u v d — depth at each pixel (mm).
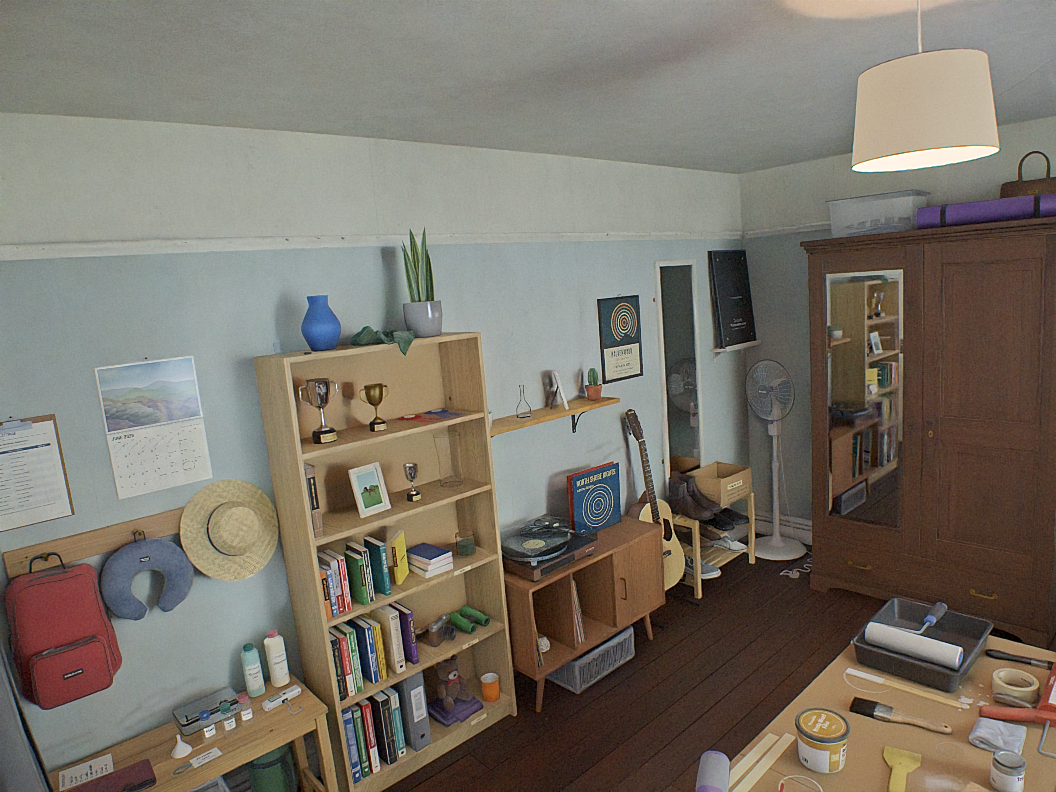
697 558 3749
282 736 2128
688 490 3931
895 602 1989
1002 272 2832
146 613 2143
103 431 2031
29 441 1896
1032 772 1324
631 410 3631
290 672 2440
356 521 2380
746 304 4354
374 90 1994
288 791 2279
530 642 2766
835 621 3396
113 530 2050
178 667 2219
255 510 2245
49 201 1893
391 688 2537
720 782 1153
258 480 2371
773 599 3697
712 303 4212
